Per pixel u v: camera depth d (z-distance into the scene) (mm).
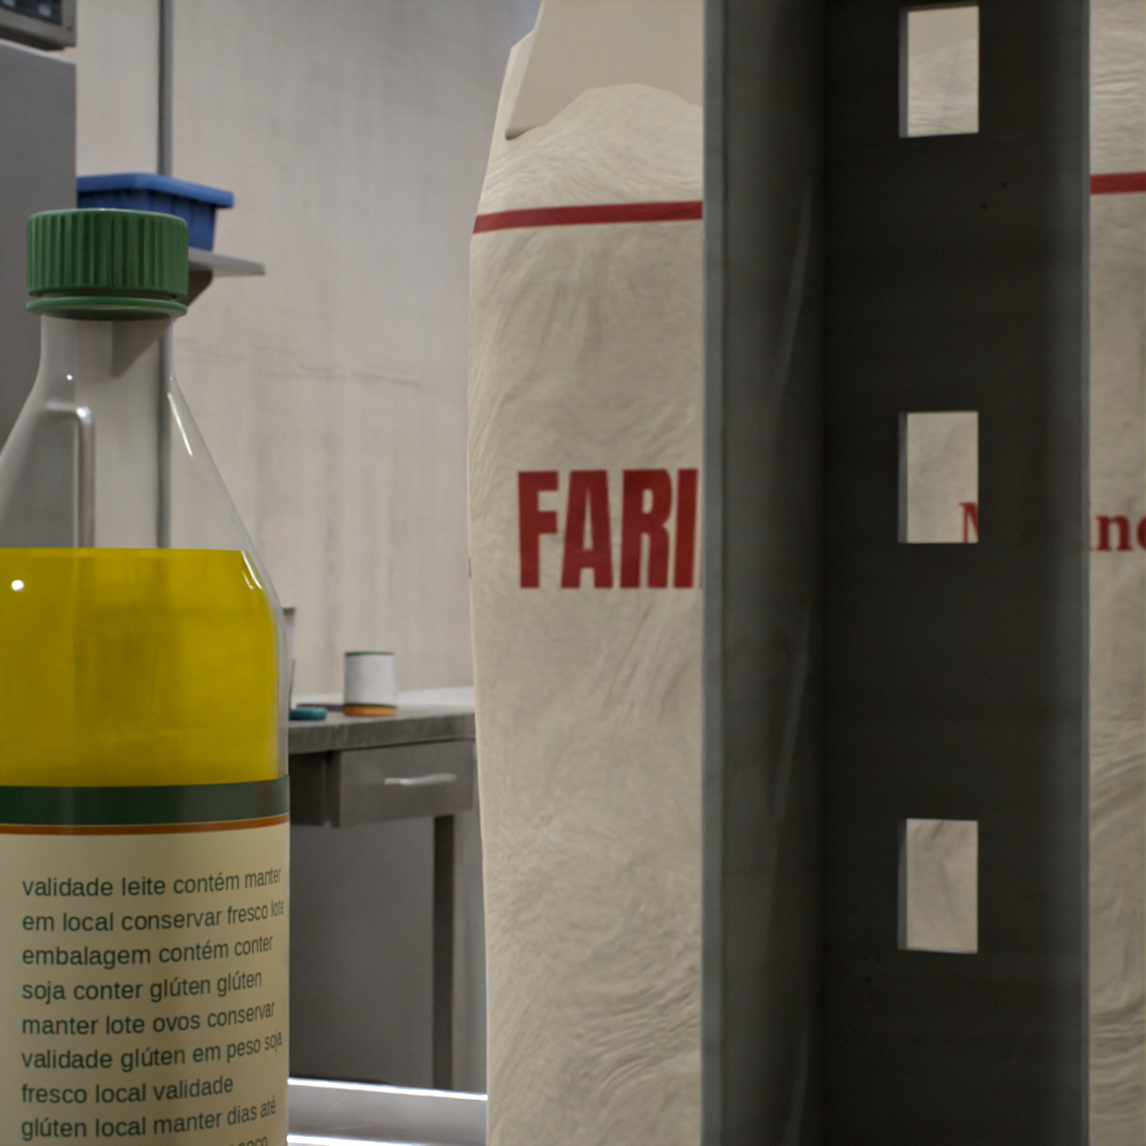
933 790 359
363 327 5671
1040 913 353
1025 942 354
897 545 361
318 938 4965
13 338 3417
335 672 5570
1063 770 352
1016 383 355
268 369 5350
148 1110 571
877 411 362
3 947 571
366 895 4927
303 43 5466
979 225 357
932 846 491
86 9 4828
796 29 356
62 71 3507
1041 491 353
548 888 522
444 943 4684
